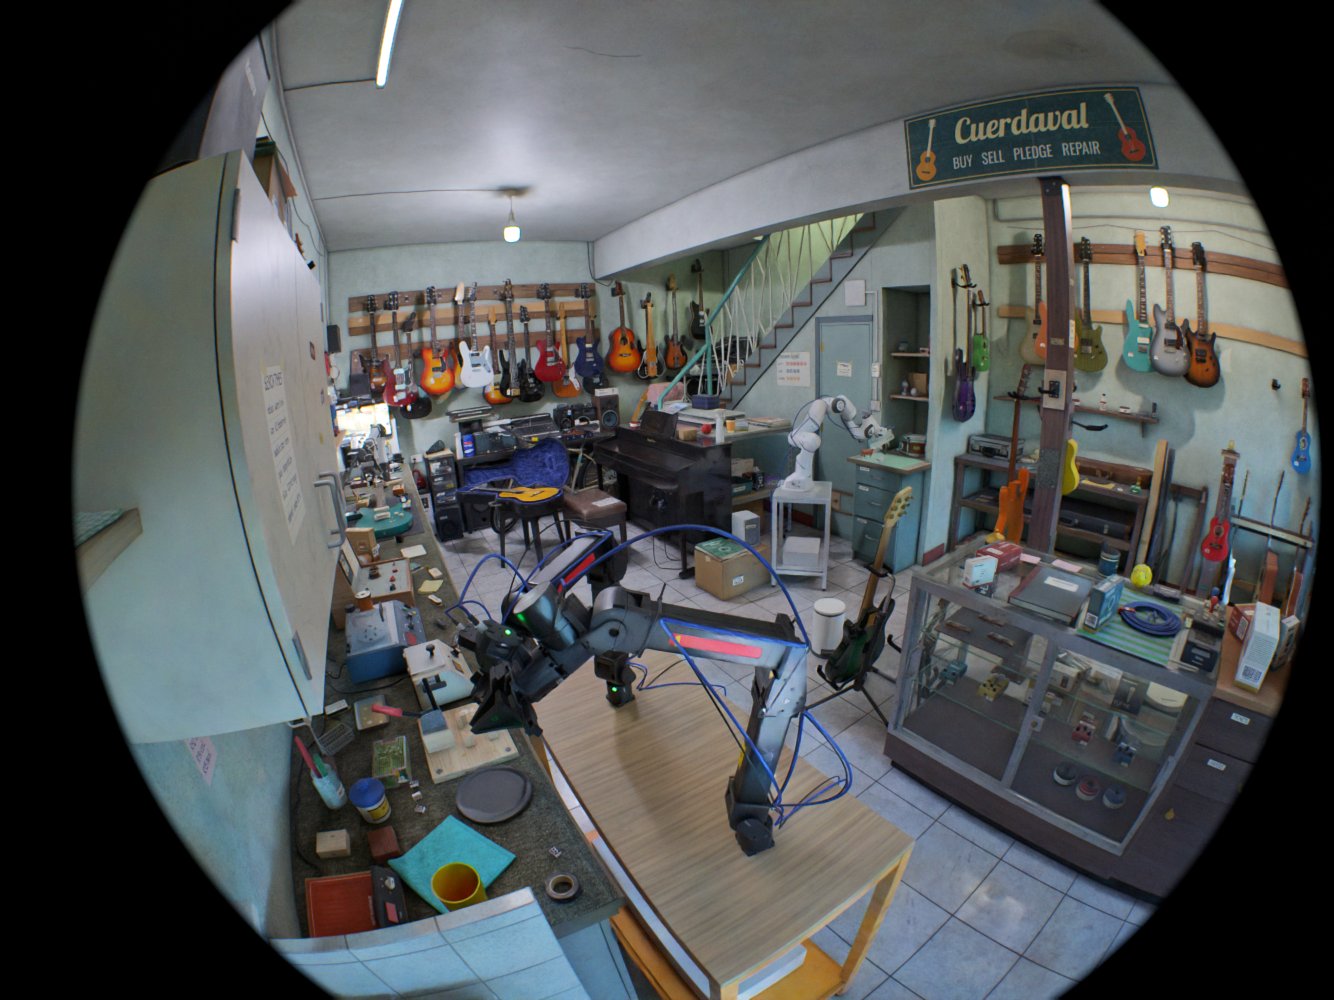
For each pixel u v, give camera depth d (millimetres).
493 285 4823
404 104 1674
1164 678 925
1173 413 2566
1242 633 883
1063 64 1242
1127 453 2922
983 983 852
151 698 301
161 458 305
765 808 726
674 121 2330
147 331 272
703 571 3495
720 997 533
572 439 5183
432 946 465
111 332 240
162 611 316
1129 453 2908
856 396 3953
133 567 291
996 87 1624
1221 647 906
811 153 2711
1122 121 1264
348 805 808
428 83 1553
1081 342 2973
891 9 1211
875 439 3728
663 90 1963
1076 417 3228
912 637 1684
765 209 3136
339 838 698
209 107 253
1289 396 1692
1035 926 989
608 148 2658
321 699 446
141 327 266
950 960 979
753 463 5186
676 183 3440
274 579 393
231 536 361
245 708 379
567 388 5382
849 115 2201
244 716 378
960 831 1477
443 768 944
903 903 1237
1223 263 1951
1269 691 645
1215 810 691
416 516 2714
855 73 1743
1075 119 1446
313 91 1281
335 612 1480
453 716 1118
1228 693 737
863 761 1915
